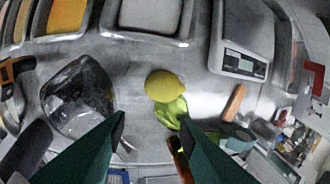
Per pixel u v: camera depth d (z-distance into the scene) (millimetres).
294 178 1526
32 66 155
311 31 202
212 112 338
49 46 174
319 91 237
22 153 87
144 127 299
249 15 212
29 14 80
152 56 252
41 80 189
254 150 2027
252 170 1801
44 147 177
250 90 357
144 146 318
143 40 178
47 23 137
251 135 321
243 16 209
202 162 55
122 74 248
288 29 243
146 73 261
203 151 57
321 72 216
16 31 86
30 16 90
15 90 119
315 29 162
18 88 133
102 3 185
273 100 432
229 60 252
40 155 149
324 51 207
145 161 339
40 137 173
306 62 318
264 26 232
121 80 252
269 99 416
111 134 61
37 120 197
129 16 190
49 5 115
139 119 289
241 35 223
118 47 229
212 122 350
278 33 301
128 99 268
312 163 1465
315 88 266
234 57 253
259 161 1795
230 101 339
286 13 241
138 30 205
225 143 288
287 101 508
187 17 194
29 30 108
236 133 309
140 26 201
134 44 235
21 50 132
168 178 1634
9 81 66
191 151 69
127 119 282
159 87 214
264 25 231
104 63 231
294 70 370
